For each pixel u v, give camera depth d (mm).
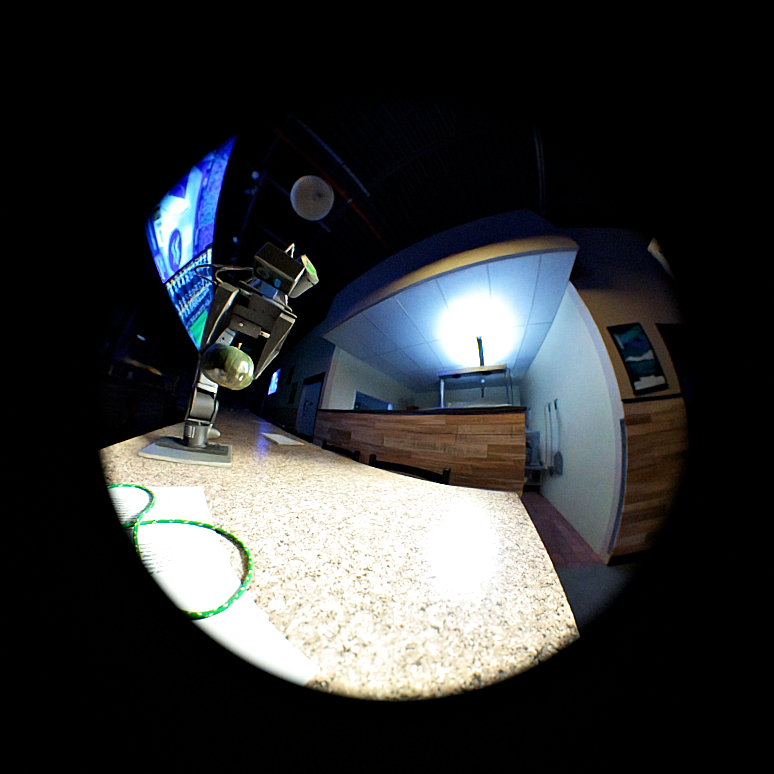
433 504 250
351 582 72
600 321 598
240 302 136
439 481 583
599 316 602
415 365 3744
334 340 2852
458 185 927
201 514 63
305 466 382
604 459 570
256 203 892
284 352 6796
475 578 73
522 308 1457
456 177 878
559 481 1307
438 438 1350
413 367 3874
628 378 407
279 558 73
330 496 239
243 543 65
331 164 712
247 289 129
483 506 224
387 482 371
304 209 663
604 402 647
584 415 959
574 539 539
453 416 1325
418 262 1574
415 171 891
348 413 2164
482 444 1120
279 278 132
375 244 2278
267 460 333
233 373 109
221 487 129
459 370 1488
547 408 2007
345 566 89
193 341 1587
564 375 1381
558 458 1428
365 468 489
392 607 51
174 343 1459
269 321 173
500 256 935
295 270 136
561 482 1248
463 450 1191
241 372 118
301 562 79
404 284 1580
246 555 57
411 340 2696
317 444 2481
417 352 3107
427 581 78
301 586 54
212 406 213
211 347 90
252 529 92
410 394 5954
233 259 1100
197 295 1037
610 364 544
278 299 186
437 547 127
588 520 526
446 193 1170
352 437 1990
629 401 385
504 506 208
